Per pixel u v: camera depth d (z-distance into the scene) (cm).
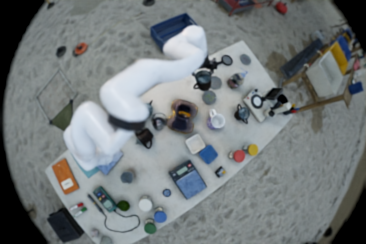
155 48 182.5
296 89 217.3
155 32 164.2
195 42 51.5
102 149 41.4
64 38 160.5
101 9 176.0
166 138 98.4
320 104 161.2
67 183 80.4
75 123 39.7
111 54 171.4
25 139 133.5
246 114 100.0
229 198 175.1
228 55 113.1
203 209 167.9
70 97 155.6
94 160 61.3
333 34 297.7
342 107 248.5
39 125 141.8
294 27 245.2
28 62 143.8
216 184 100.2
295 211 191.0
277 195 187.7
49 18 156.8
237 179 179.9
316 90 160.3
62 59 157.6
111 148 40.8
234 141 106.2
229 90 110.5
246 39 210.5
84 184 84.1
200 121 103.7
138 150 94.2
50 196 132.6
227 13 212.3
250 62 117.7
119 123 38.1
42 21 153.3
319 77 145.9
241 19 215.8
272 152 193.5
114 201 86.6
